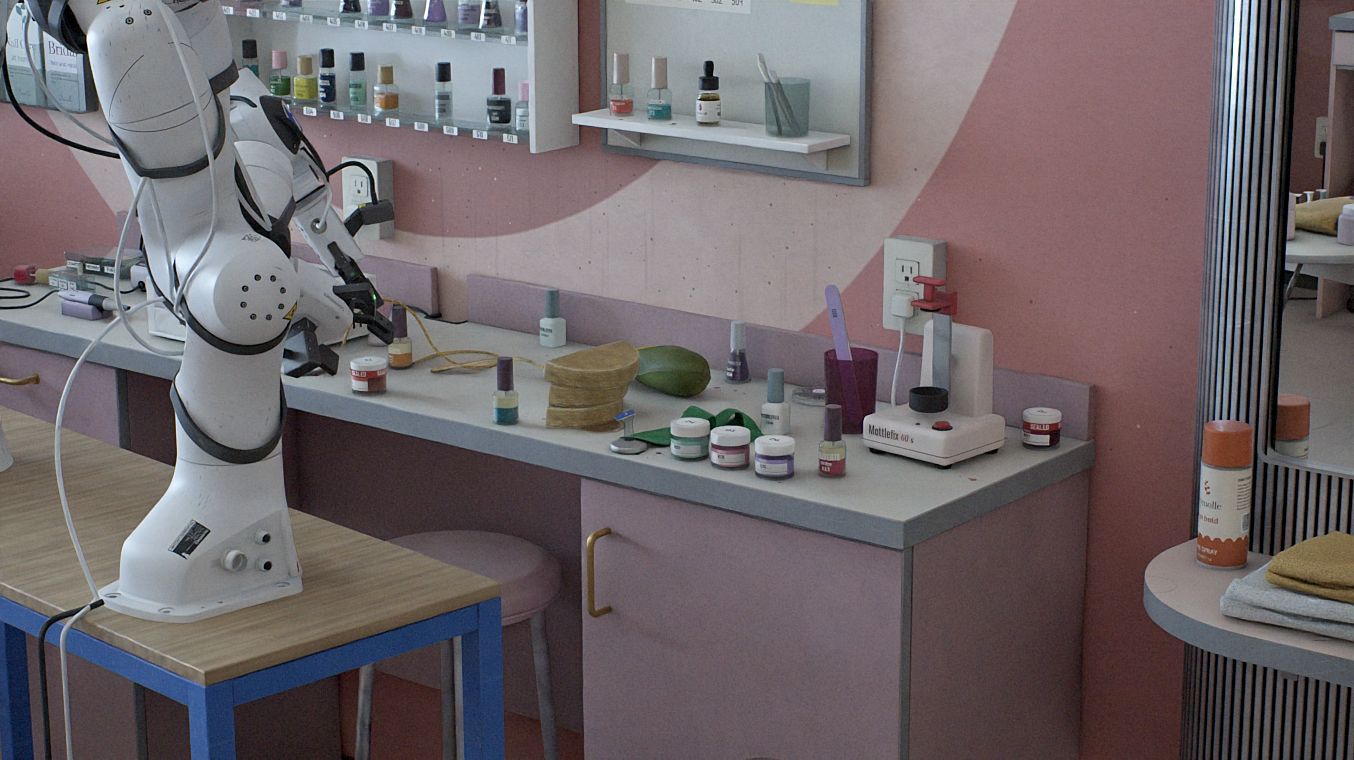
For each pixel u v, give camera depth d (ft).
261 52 13.334
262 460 9.257
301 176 11.401
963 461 10.482
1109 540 10.866
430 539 12.286
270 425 9.255
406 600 9.228
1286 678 9.923
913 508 9.890
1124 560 10.841
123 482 10.593
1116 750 11.048
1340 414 9.631
